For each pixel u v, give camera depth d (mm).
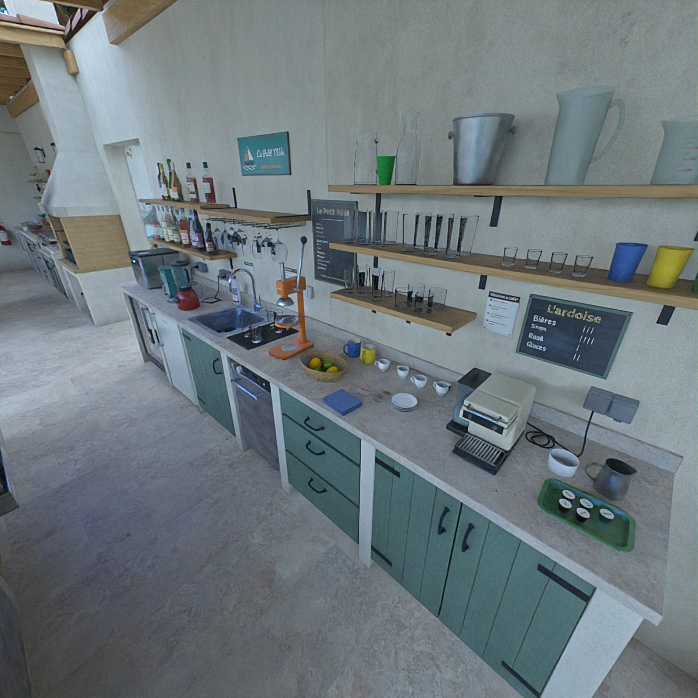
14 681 1239
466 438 1297
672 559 1325
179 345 2765
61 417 2911
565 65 1080
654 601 846
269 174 2183
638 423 1252
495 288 1443
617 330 1189
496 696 1355
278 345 2073
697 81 919
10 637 1367
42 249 5756
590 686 1060
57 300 5729
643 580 888
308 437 1776
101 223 4397
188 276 2573
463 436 1311
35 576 1757
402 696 1351
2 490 1517
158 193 3477
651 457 1240
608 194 923
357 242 1696
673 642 1427
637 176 1048
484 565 1199
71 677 1409
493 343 1528
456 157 1201
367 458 1474
